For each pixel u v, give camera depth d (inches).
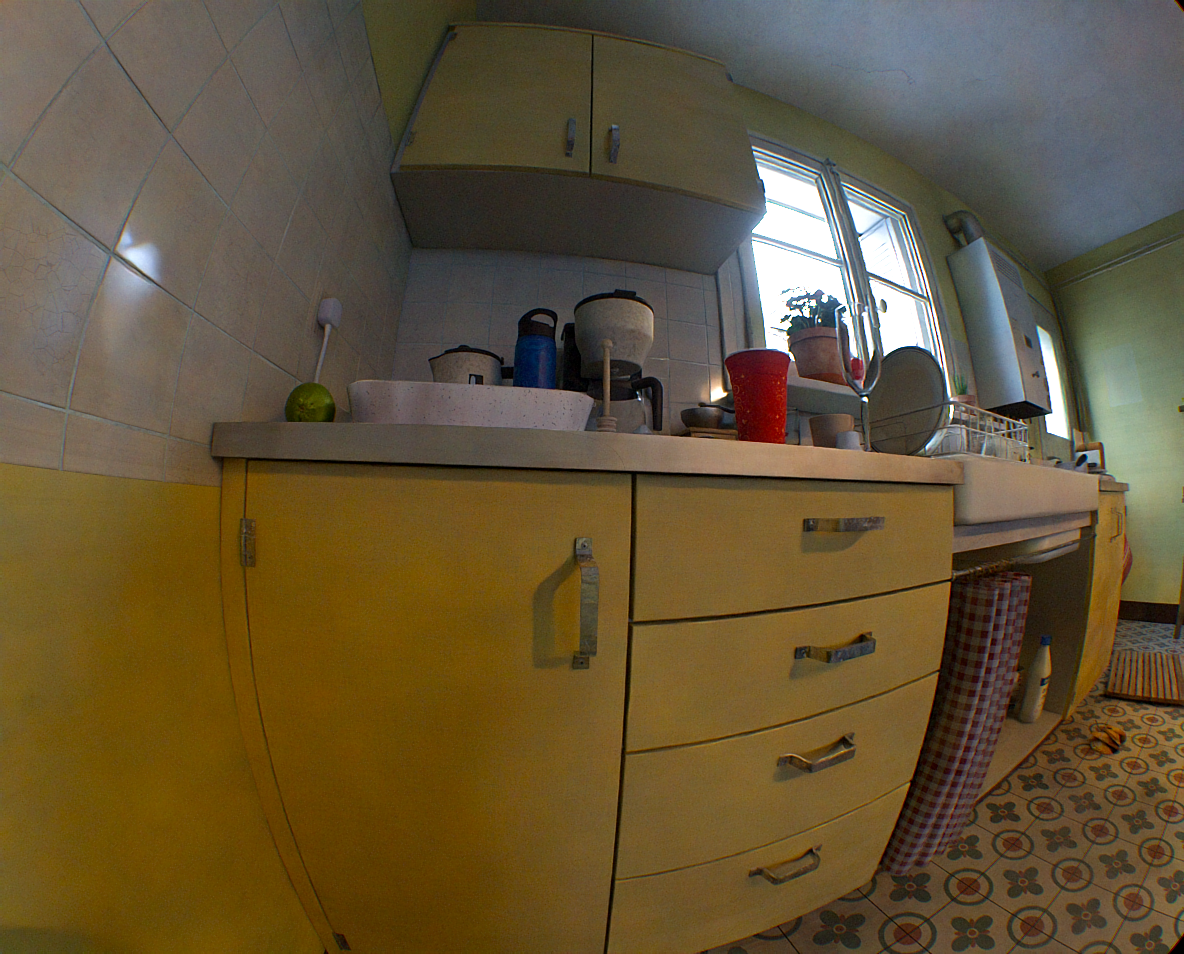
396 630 13.19
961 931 8.54
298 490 12.98
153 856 4.40
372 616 13.09
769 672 15.29
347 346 24.68
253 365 14.19
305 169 14.46
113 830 3.52
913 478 16.47
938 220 53.53
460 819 12.76
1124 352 43.42
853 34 30.89
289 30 8.22
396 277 33.25
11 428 3.25
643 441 14.28
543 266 39.03
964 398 41.72
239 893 7.15
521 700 13.67
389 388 14.63
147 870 3.84
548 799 13.42
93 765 3.98
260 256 13.06
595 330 28.39
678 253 38.29
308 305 18.40
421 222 32.90
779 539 15.78
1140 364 38.69
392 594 13.28
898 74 34.76
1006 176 43.78
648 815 13.96
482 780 13.11
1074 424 60.95
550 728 13.73
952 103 34.92
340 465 13.33
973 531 19.25
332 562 13.00
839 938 13.37
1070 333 60.91
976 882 12.18
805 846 15.03
